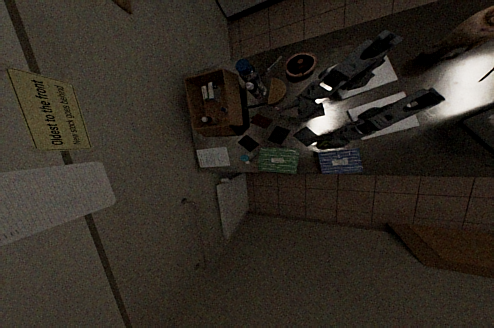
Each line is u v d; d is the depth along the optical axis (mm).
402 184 1264
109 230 487
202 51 1009
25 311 335
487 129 422
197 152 877
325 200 1525
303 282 908
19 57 335
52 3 382
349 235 1318
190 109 678
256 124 703
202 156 871
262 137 716
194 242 886
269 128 693
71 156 409
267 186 1722
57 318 379
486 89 438
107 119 489
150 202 626
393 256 1062
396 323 685
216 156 836
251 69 535
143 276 590
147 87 625
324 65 563
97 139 463
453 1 422
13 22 328
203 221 976
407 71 488
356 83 520
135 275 562
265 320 726
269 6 1305
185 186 825
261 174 1714
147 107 623
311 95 363
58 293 381
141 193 590
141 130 596
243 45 1457
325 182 1483
